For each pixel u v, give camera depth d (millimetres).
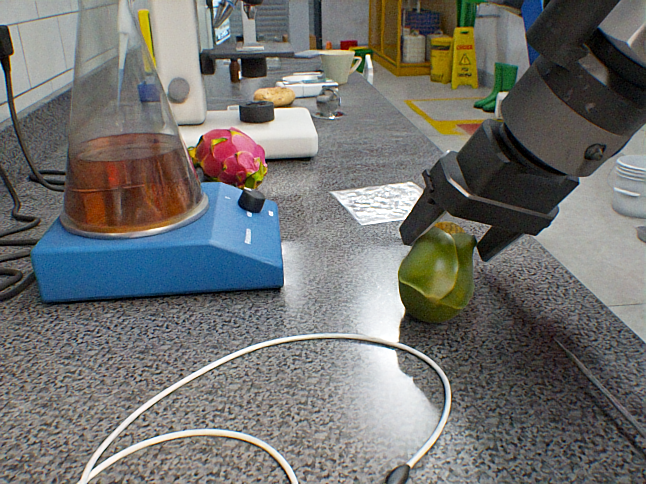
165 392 403
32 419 385
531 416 379
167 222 521
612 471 337
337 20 9012
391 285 541
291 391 406
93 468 346
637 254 2625
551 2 379
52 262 493
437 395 400
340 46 9171
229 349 453
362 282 548
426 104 5682
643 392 399
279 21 8859
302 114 978
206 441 364
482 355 440
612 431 366
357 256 598
